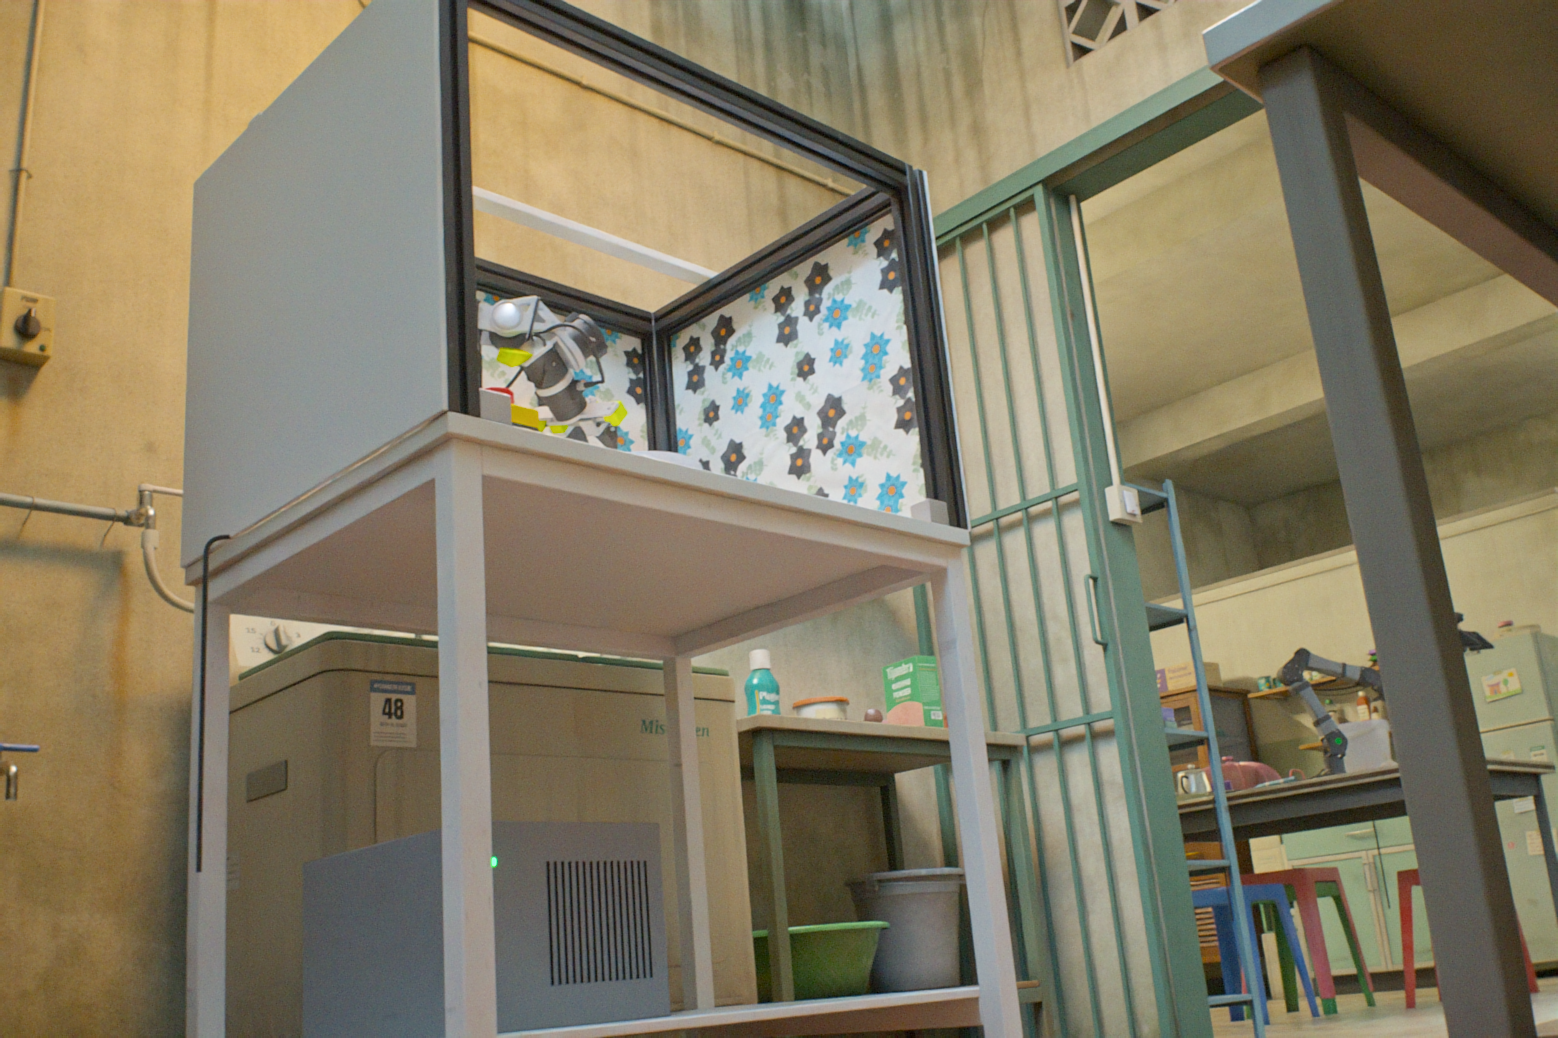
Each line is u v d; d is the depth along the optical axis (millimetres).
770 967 2757
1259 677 7466
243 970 2260
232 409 1920
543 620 2308
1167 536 9876
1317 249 736
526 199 3417
